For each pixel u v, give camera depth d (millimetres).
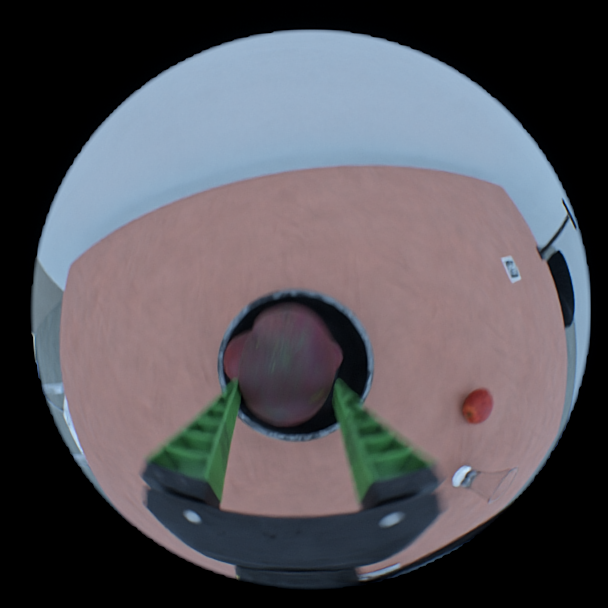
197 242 445
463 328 405
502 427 328
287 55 219
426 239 473
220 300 404
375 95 383
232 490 289
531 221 1123
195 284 413
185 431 104
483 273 455
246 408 302
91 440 256
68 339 342
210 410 132
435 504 54
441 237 480
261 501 285
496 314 420
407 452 98
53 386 336
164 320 385
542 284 473
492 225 524
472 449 317
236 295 408
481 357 385
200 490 67
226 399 148
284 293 344
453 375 373
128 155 334
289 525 52
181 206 483
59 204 194
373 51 186
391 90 356
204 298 404
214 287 412
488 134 429
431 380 369
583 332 967
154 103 214
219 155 500
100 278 410
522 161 486
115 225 541
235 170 571
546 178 468
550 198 688
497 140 439
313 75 309
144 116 238
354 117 467
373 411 351
